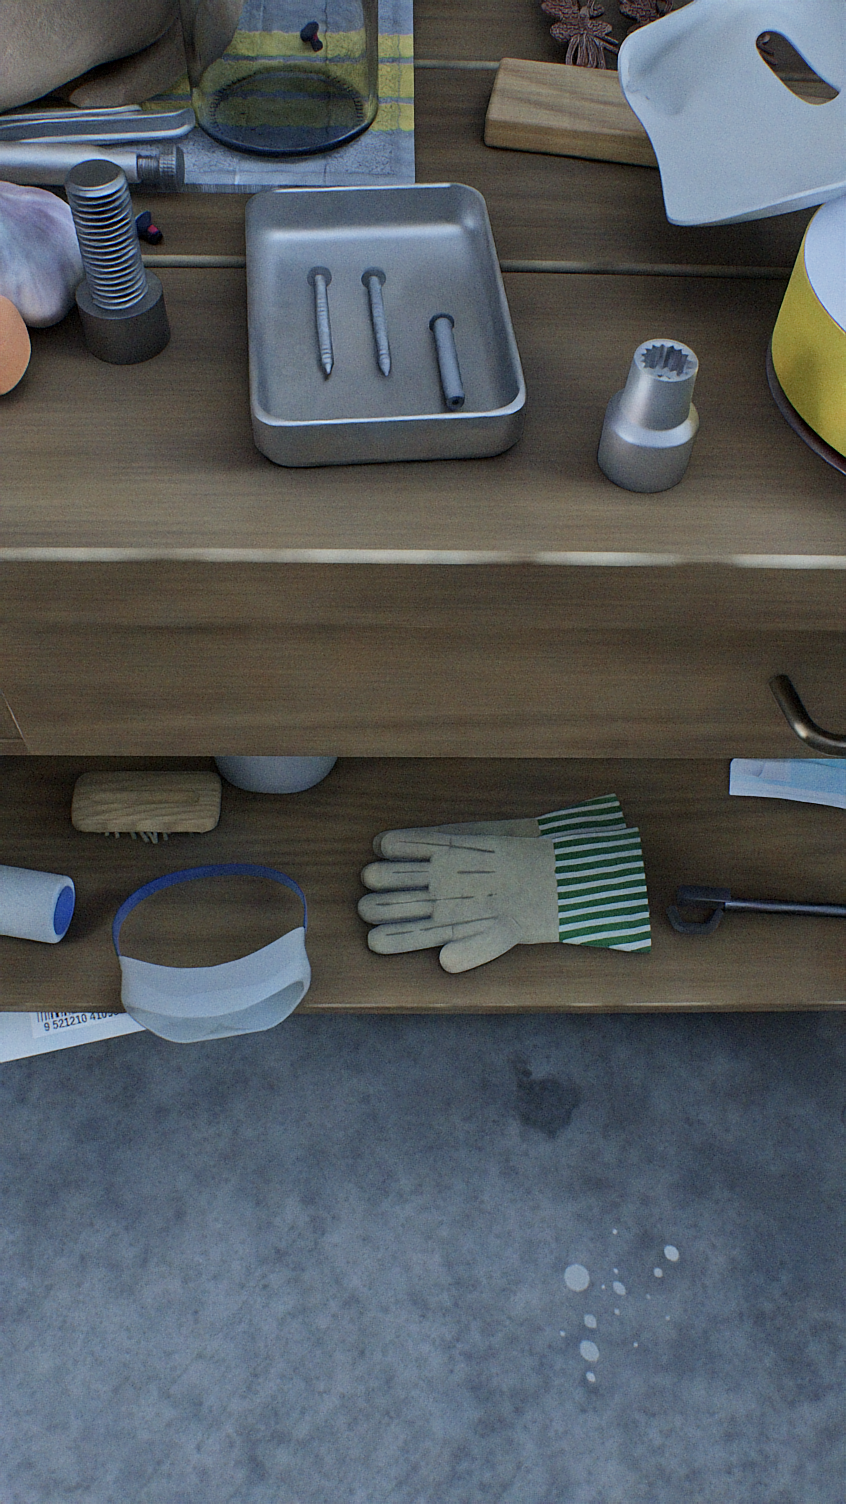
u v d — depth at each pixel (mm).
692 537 384
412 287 443
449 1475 1007
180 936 1031
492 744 525
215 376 418
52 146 456
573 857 1057
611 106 493
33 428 402
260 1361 1050
